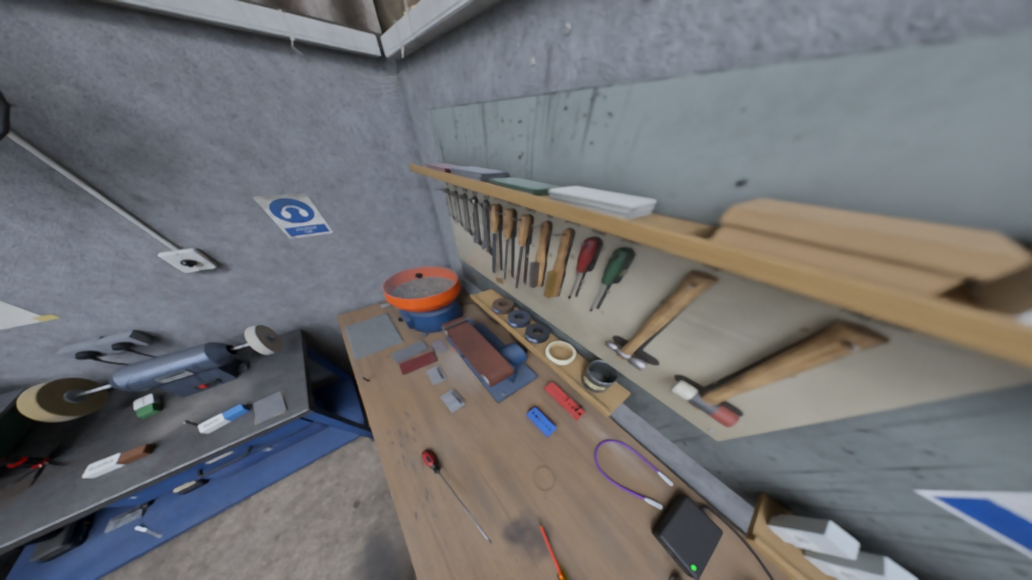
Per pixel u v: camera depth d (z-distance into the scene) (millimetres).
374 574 961
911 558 319
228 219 788
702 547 548
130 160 613
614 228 286
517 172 535
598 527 598
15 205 563
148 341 851
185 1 509
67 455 699
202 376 865
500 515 609
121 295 760
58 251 639
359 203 982
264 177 773
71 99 522
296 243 945
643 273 399
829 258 181
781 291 272
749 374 317
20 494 622
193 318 909
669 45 277
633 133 320
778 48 223
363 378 891
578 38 343
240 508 1111
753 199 263
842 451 318
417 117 842
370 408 833
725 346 354
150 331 860
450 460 709
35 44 469
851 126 196
